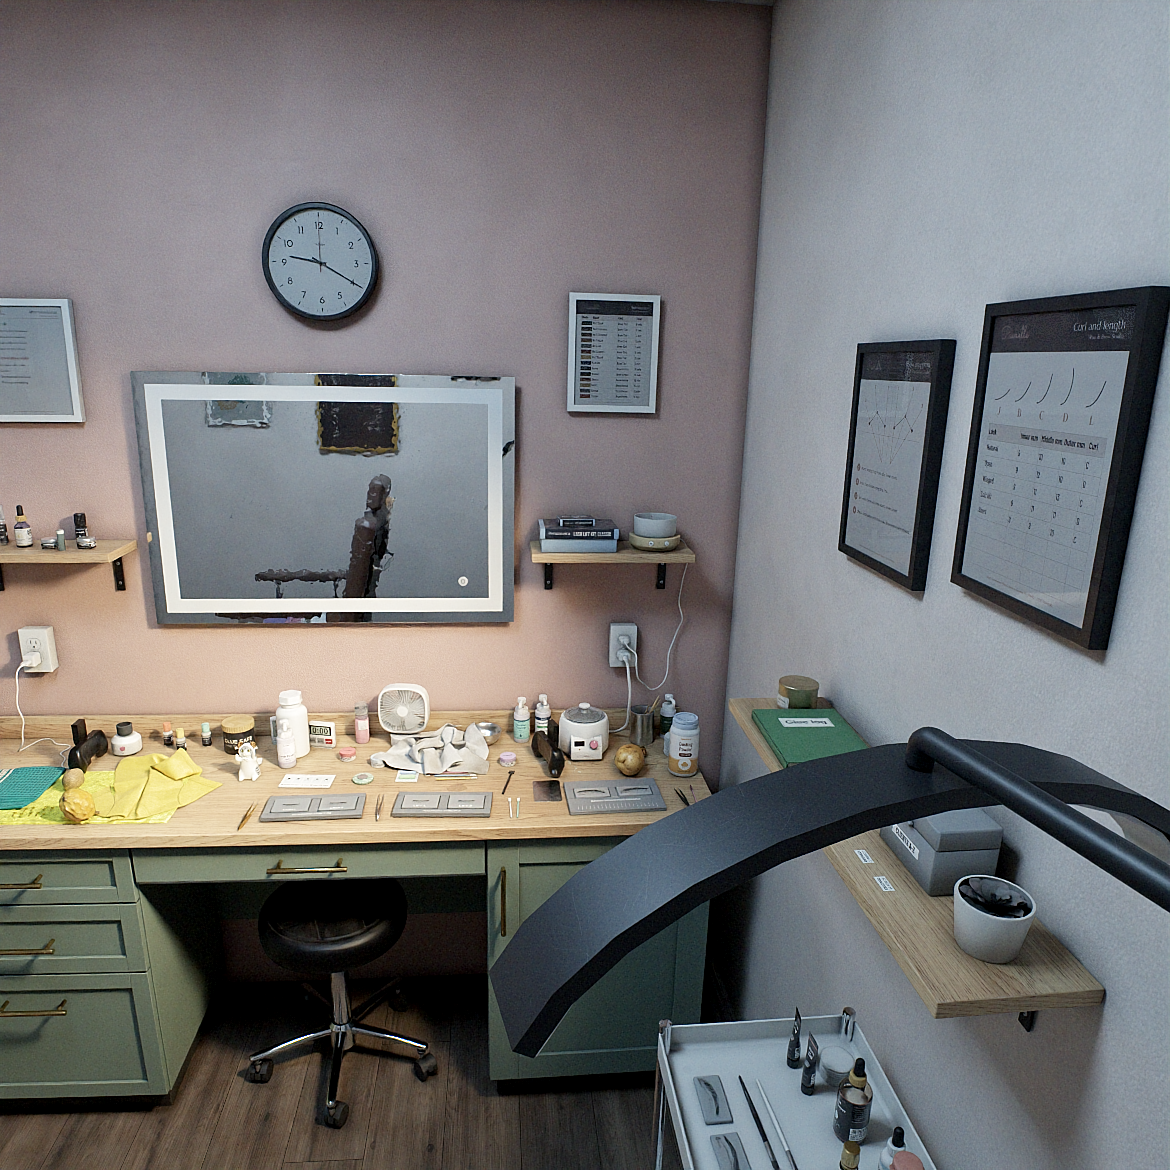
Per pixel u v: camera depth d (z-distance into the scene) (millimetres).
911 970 877
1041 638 957
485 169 1905
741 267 2019
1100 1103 847
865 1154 1102
